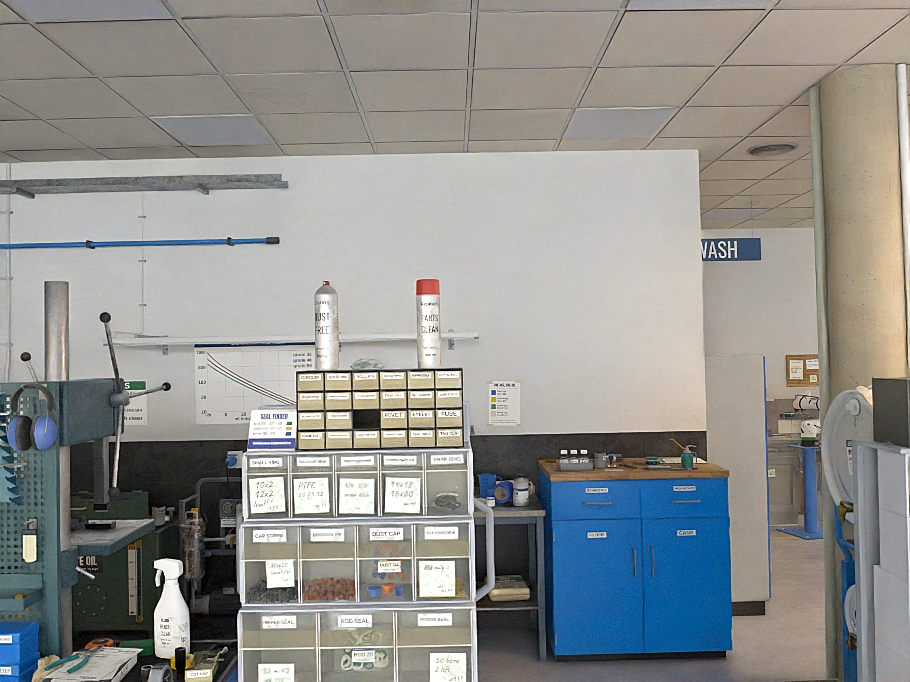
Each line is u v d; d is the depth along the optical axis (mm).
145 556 4485
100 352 5077
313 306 5091
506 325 5092
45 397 2125
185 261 5097
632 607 4397
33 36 3152
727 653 4510
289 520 1983
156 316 5085
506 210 5114
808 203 7045
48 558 2185
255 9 2965
